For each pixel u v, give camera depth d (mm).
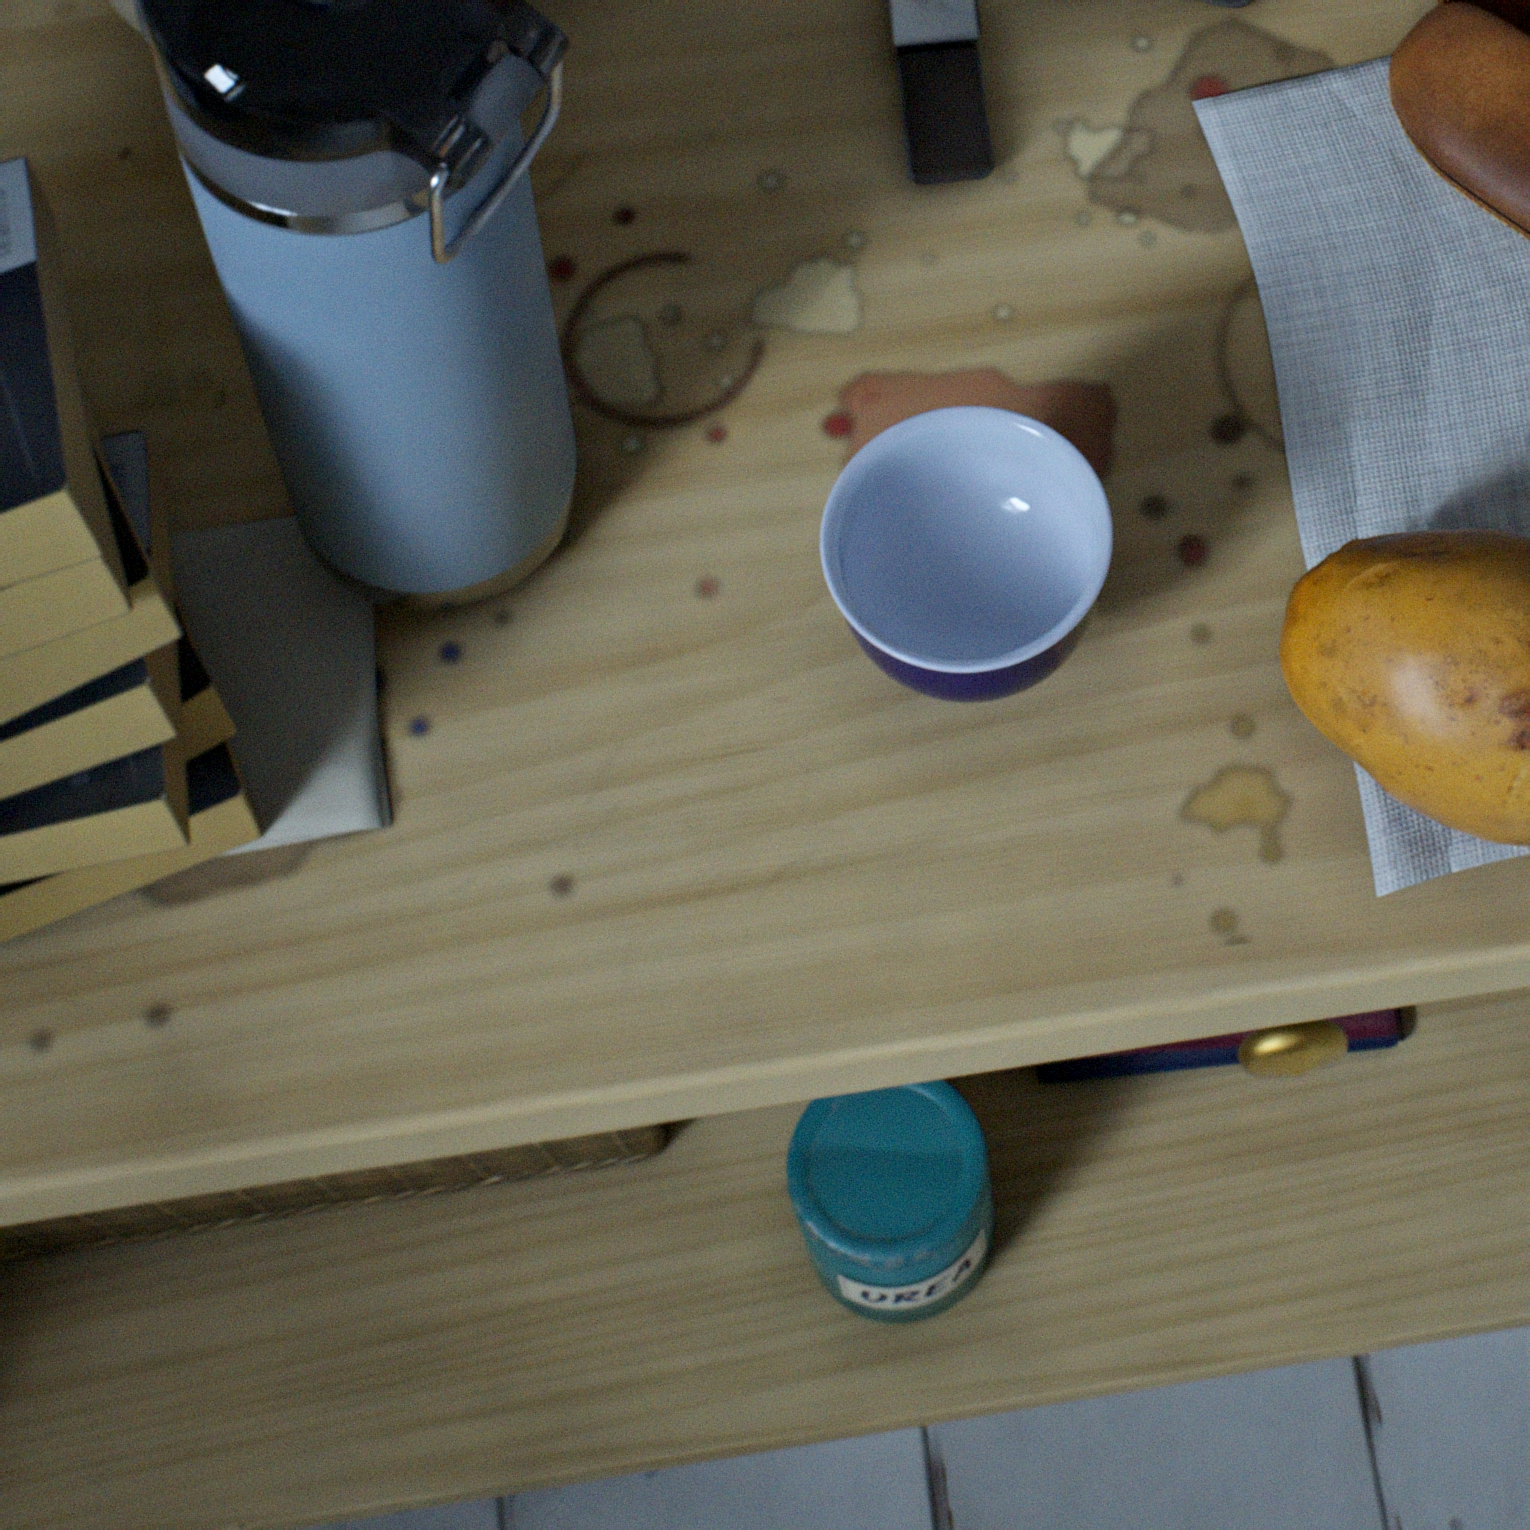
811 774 961
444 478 913
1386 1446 1627
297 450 912
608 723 968
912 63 1064
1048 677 975
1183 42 1082
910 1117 1401
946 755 963
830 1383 1445
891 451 945
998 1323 1458
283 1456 1430
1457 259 1043
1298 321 1032
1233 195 1053
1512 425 1015
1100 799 957
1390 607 908
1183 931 938
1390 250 1044
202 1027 924
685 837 951
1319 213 1050
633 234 1047
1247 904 942
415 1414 1439
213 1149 908
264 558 991
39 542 810
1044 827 953
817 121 1068
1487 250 1044
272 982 931
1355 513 1000
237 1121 912
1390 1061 1514
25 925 930
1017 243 1046
